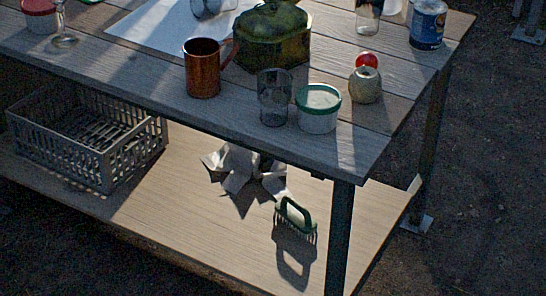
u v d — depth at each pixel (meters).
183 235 2.208
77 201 2.312
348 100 1.822
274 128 1.730
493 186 2.797
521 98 3.243
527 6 3.890
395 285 2.414
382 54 1.988
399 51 2.002
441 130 3.048
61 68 1.915
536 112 3.165
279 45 1.856
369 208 2.313
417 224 2.607
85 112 2.663
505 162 2.905
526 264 2.496
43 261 2.465
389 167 2.869
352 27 2.096
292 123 1.746
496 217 2.668
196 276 2.426
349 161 1.643
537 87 3.312
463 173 2.848
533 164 2.900
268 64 1.878
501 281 2.436
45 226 2.589
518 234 2.602
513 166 2.886
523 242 2.573
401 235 2.588
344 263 1.855
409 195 2.362
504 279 2.443
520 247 2.555
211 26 2.083
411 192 2.401
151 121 2.388
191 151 2.510
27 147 2.430
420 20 1.954
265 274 2.097
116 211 2.281
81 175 2.397
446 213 2.677
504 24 3.740
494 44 3.587
